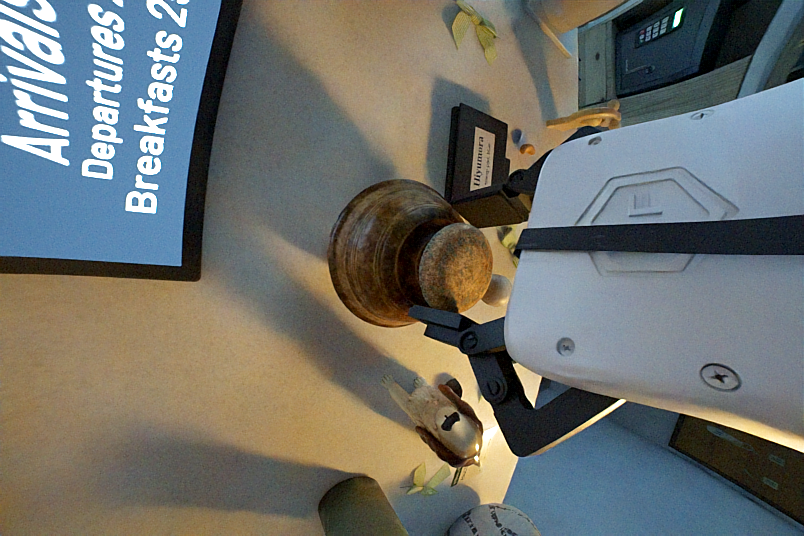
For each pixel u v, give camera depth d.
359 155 0.221
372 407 0.269
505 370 0.105
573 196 0.087
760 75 0.719
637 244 0.061
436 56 0.242
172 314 0.169
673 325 0.050
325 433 0.245
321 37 0.188
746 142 0.052
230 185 0.177
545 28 0.311
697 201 0.055
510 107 0.302
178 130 0.147
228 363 0.193
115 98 0.126
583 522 0.816
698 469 1.044
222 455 0.197
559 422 0.076
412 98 0.237
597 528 0.793
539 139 0.338
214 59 0.149
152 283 0.160
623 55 1.089
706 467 1.020
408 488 0.321
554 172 0.099
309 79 0.190
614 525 0.802
